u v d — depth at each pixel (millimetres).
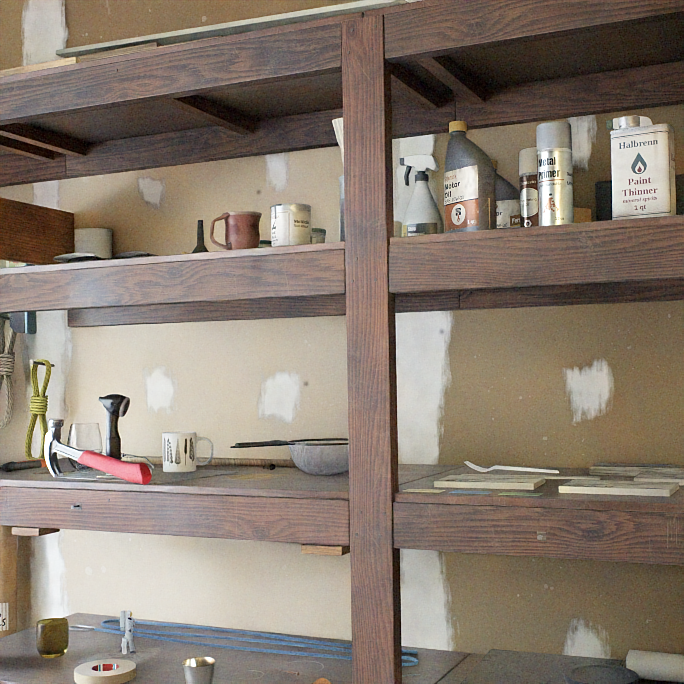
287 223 2099
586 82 2353
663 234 1714
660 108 2323
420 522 1884
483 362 2483
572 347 2393
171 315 2821
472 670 2230
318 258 1987
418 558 2539
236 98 2512
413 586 2543
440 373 2528
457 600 2495
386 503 1911
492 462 2467
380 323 1926
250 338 2761
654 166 1777
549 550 1781
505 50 2174
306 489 2003
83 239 2846
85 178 3012
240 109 2615
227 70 2086
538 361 2426
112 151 2921
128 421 2924
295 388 2698
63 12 3064
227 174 2805
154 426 2885
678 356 2292
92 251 2841
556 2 1802
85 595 2972
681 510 1696
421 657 2436
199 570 2810
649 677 2211
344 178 1966
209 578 2795
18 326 2908
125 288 2180
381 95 1938
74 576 2990
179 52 2137
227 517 2058
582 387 2379
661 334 2309
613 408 2349
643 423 2320
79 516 2216
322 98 2525
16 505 2291
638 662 2218
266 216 2750
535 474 2228
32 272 2290
